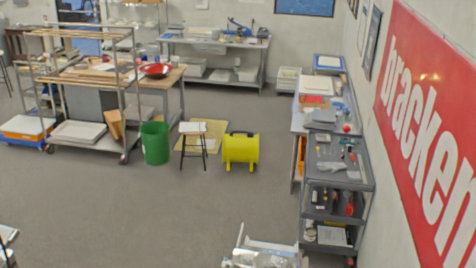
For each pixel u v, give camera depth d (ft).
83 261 10.242
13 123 15.458
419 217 5.680
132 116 16.329
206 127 14.023
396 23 8.443
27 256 10.270
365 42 12.751
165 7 21.837
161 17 22.147
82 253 10.500
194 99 20.202
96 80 15.340
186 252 10.712
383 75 9.315
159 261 10.378
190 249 10.820
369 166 9.706
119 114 14.763
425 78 6.113
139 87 15.284
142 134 14.088
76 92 15.897
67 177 13.699
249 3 20.879
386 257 7.339
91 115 16.274
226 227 11.677
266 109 19.322
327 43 21.060
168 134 14.382
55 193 12.844
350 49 16.585
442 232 4.745
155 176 13.952
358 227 10.539
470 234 3.984
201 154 15.388
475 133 4.162
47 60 15.497
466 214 4.147
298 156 13.399
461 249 4.143
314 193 10.457
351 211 9.661
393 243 6.999
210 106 19.473
